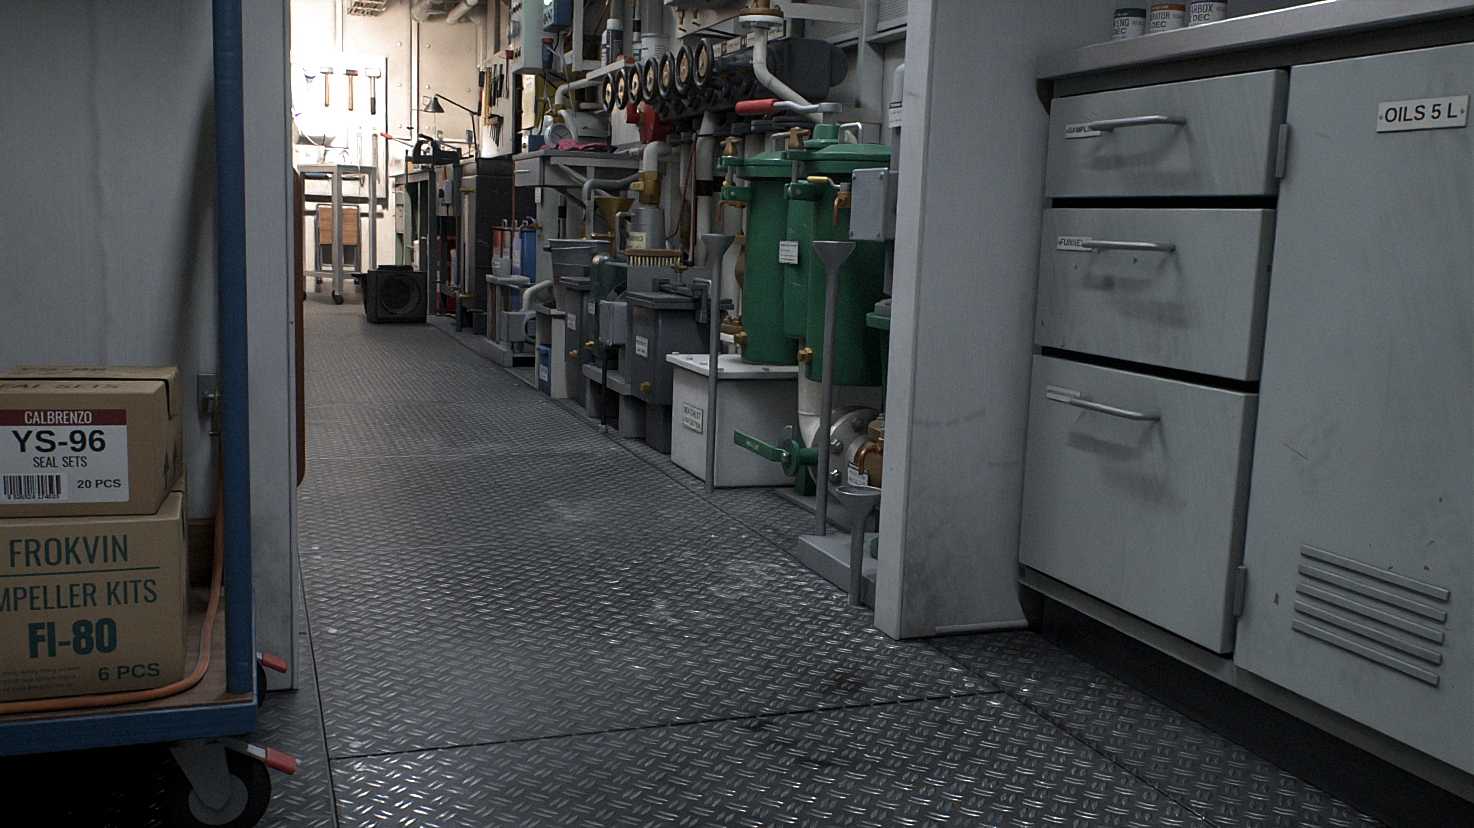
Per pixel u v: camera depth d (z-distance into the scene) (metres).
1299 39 1.494
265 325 1.664
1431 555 1.332
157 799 1.414
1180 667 1.784
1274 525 1.536
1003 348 2.042
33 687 1.239
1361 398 1.413
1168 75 1.727
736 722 1.695
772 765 1.565
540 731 1.641
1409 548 1.358
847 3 3.918
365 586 2.245
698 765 1.556
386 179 10.130
